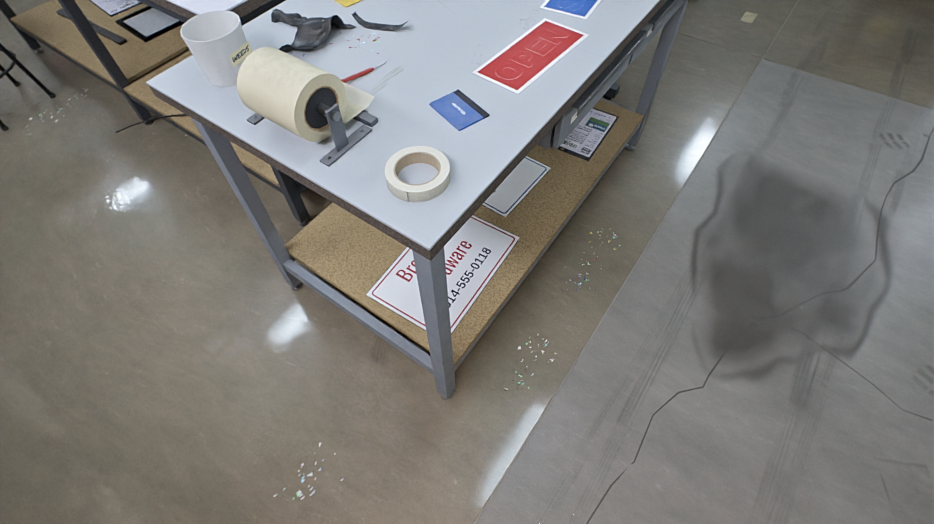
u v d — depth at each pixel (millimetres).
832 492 1335
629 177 2057
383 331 1481
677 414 1475
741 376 1536
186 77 1065
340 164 883
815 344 1588
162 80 1063
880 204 1919
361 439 1470
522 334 1653
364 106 951
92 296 1812
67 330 1731
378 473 1411
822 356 1563
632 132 1947
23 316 1773
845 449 1398
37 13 2659
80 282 1852
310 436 1481
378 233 1678
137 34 2455
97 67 2322
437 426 1484
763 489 1346
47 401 1578
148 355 1661
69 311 1778
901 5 2753
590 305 1707
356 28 1154
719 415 1468
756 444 1416
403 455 1438
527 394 1531
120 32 2505
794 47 2559
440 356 1246
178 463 1448
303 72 814
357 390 1561
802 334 1611
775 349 1584
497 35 1111
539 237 1641
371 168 873
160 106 2121
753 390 1508
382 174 863
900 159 2057
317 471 1421
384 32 1138
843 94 2320
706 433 1439
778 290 1710
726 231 1871
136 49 2403
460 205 813
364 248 1643
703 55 2549
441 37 1115
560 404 1508
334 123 850
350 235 1678
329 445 1463
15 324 1754
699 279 1751
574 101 1012
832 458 1386
